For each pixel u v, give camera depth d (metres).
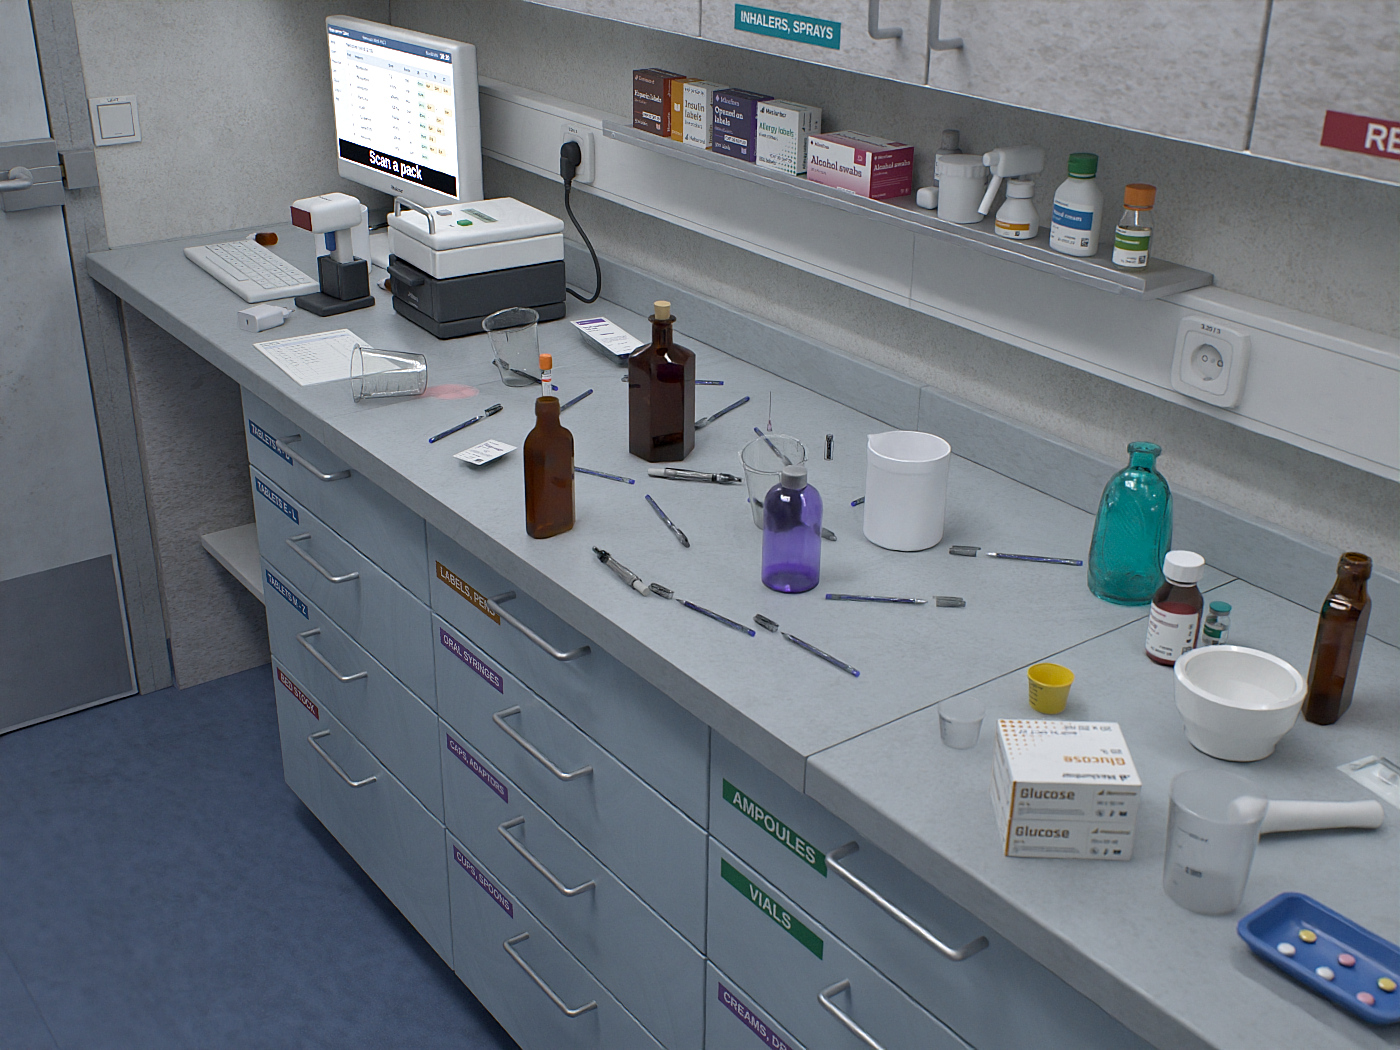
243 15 2.908
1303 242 1.619
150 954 2.539
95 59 2.786
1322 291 1.615
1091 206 1.736
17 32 2.685
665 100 2.298
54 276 2.855
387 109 2.792
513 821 2.010
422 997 2.455
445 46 2.606
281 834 2.825
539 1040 2.150
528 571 1.777
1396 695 1.539
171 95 2.882
